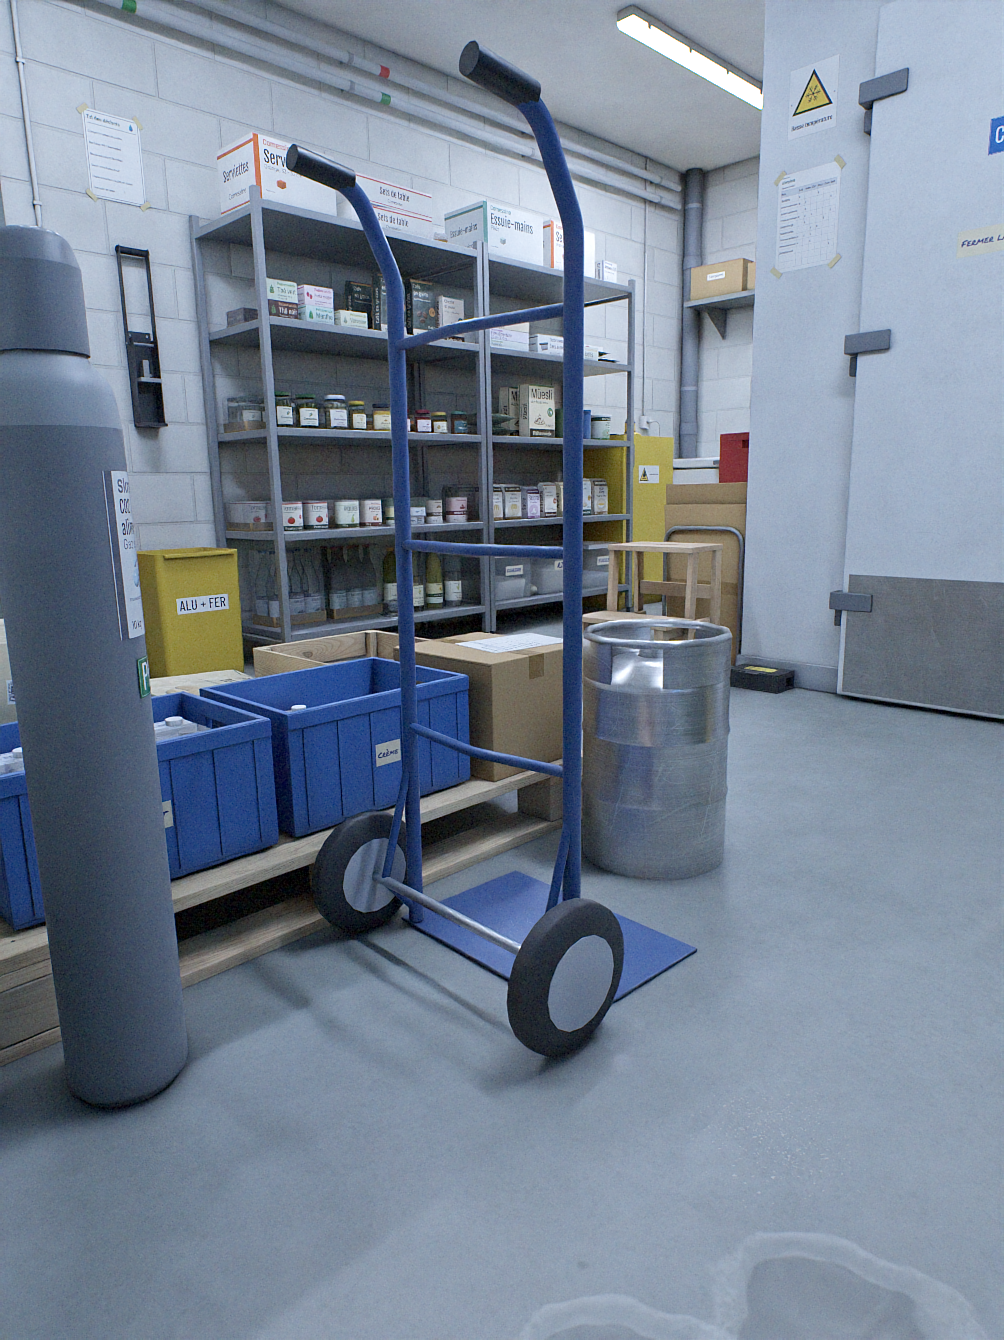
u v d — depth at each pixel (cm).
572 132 494.8
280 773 145.9
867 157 268.6
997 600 254.8
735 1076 107.9
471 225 406.3
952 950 135.8
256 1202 90.2
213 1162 95.7
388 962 135.6
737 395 578.5
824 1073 108.2
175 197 345.5
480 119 447.3
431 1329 76.2
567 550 108.1
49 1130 101.1
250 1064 112.1
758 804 199.3
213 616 343.6
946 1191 89.8
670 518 346.7
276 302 333.1
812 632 305.8
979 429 251.1
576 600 109.2
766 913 148.7
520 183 472.3
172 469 359.1
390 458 435.7
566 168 98.0
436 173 432.4
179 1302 79.2
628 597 506.0
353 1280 81.1
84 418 89.8
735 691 308.2
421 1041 116.0
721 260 571.2
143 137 334.1
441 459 458.9
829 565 297.7
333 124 389.5
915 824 185.8
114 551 93.9
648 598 541.7
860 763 226.8
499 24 383.4
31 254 86.7
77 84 315.9
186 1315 78.0
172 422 356.7
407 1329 76.2
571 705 111.9
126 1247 85.1
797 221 286.6
